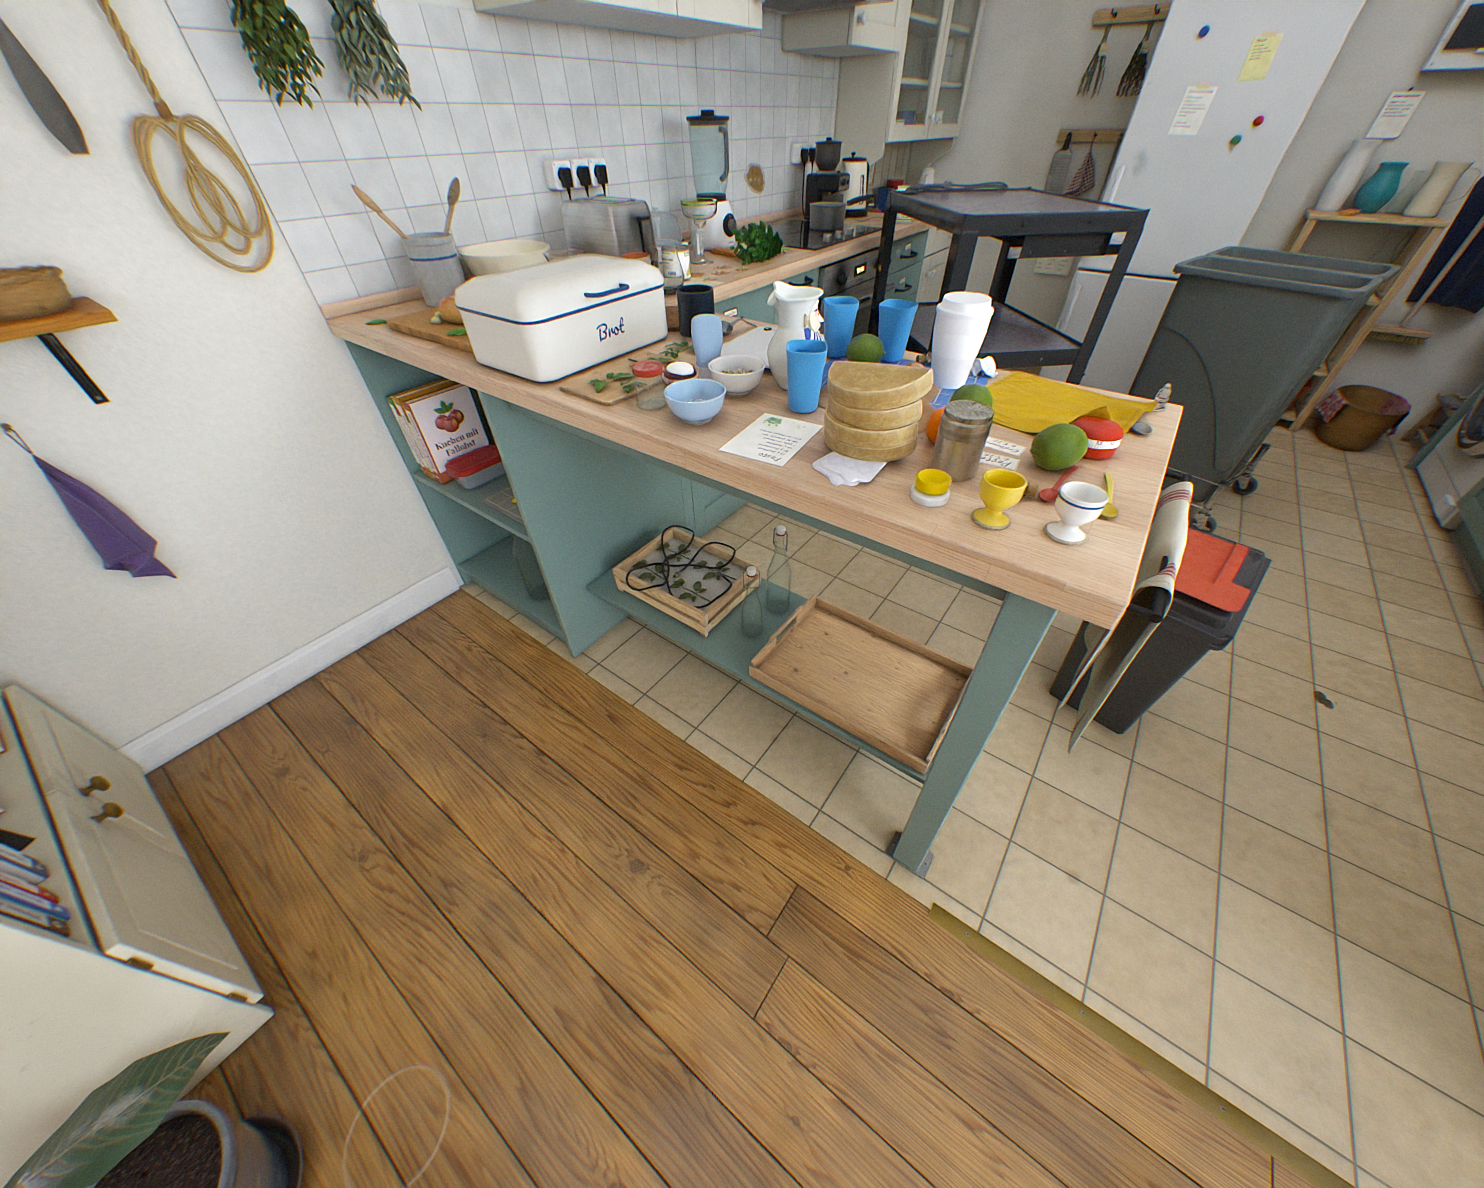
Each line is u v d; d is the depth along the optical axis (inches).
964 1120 35.05
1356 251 99.35
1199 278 70.50
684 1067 37.14
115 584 47.46
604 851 48.15
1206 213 90.81
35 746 38.97
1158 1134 34.49
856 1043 38.01
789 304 33.13
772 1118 35.20
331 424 55.88
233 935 43.41
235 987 36.24
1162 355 77.35
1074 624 69.05
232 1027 37.15
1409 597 72.33
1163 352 77.11
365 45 45.14
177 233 42.52
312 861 47.71
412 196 53.64
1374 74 88.32
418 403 56.16
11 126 35.10
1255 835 48.70
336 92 46.43
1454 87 84.79
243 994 36.93
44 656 45.66
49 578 44.16
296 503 56.10
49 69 35.40
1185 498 30.91
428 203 54.95
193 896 40.61
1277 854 47.43
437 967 41.65
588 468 55.38
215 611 54.09
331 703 60.70
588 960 41.91
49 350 39.75
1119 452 29.98
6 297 34.34
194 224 43.05
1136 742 56.01
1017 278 132.56
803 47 82.90
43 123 35.28
